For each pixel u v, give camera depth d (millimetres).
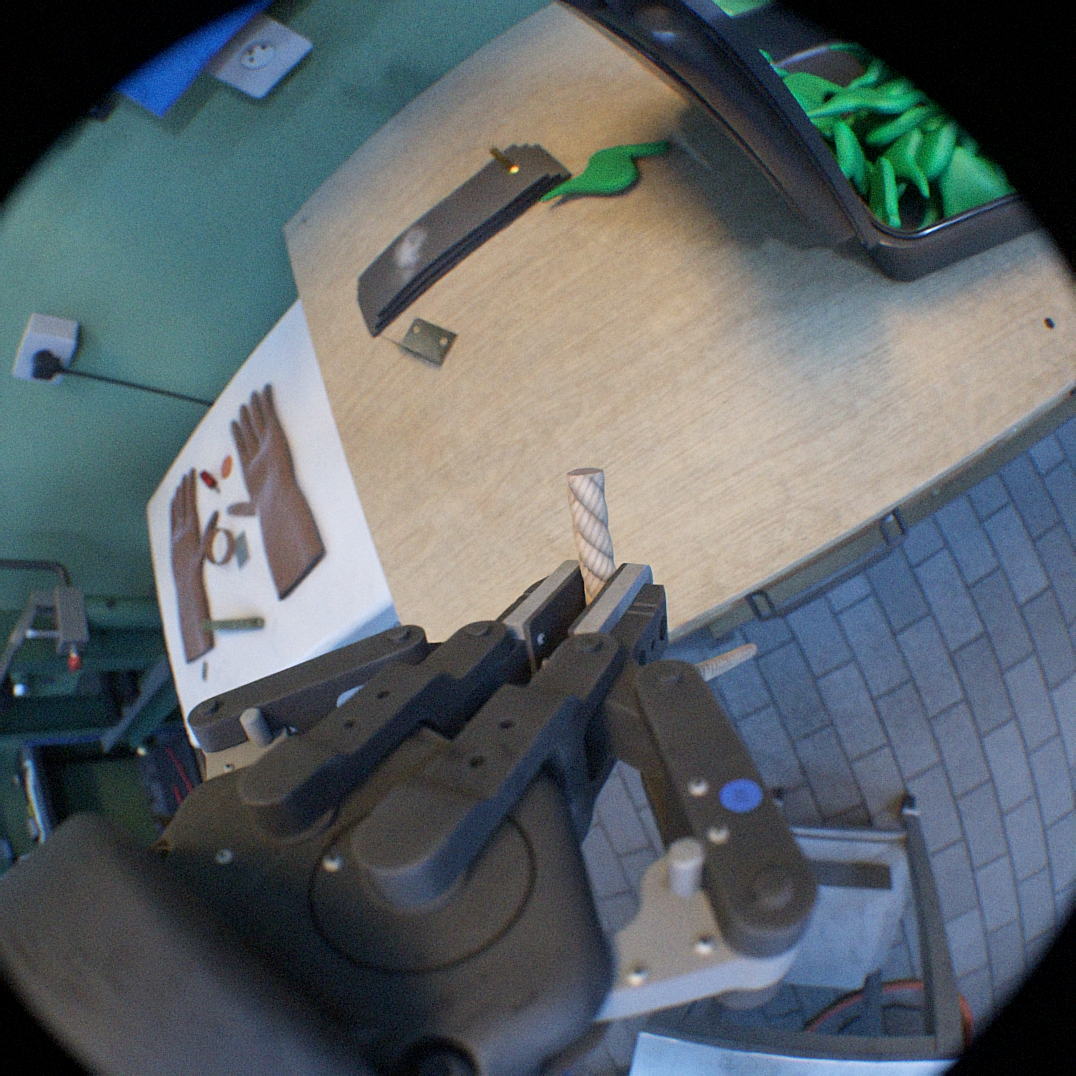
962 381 253
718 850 64
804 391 312
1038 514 805
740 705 1173
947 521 932
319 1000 51
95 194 420
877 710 1010
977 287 238
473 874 69
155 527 897
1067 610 762
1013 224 191
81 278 518
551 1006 51
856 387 293
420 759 93
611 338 382
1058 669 769
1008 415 236
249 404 708
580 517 136
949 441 261
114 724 1110
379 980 55
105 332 625
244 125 454
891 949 914
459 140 470
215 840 79
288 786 78
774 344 321
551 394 407
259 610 691
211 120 423
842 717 1049
